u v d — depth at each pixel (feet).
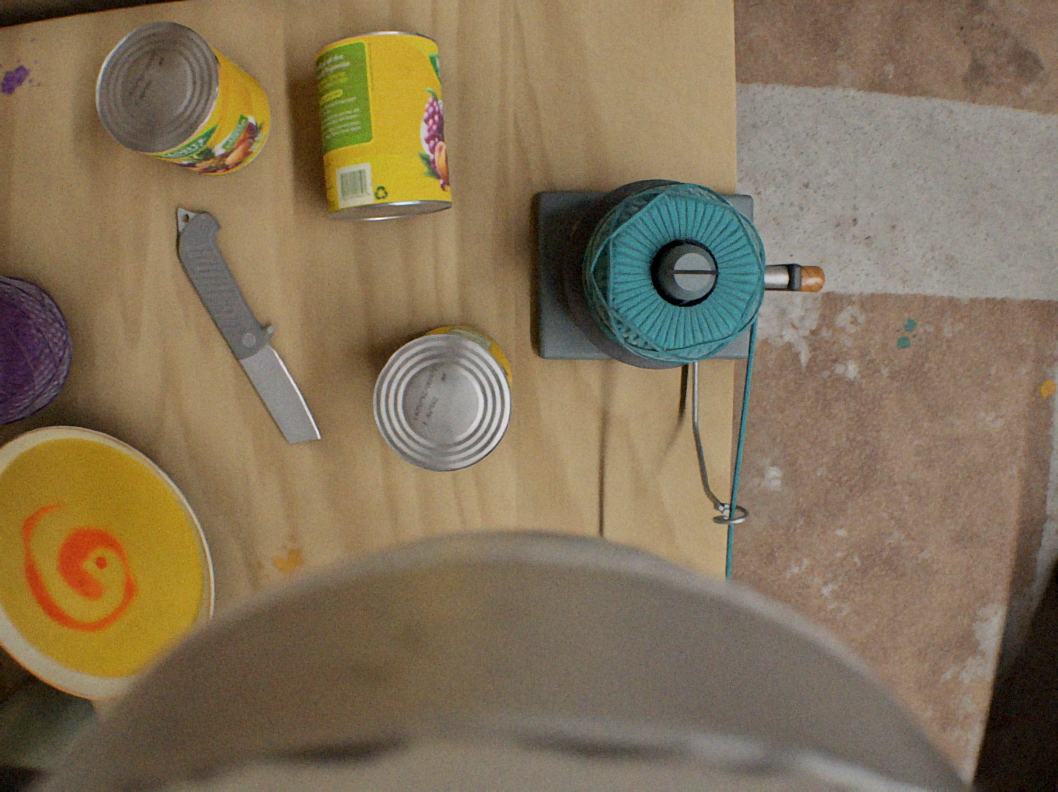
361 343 1.719
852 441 4.341
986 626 4.546
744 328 1.304
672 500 1.787
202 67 1.308
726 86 1.652
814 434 4.330
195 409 1.732
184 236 1.647
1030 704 4.651
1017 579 4.504
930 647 4.553
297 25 1.611
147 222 1.667
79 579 1.661
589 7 1.621
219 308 1.672
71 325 1.696
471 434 1.419
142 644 1.688
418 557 0.165
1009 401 4.330
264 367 1.704
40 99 1.614
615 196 1.475
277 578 1.795
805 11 3.978
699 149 1.672
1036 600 4.532
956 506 4.418
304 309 1.705
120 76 1.305
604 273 1.279
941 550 4.457
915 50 4.016
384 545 1.788
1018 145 4.104
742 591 0.168
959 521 4.433
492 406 1.413
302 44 1.618
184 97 1.315
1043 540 4.471
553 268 1.665
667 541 1.801
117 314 1.695
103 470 1.626
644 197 1.274
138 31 1.294
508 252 1.697
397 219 1.681
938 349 4.274
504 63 1.636
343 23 1.613
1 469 1.614
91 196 1.653
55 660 1.691
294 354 1.719
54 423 1.729
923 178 4.127
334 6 1.607
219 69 1.319
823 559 4.443
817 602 4.482
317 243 1.684
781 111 4.061
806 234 4.163
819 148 4.094
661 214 1.252
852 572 4.460
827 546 4.431
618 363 1.738
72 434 1.593
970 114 4.074
